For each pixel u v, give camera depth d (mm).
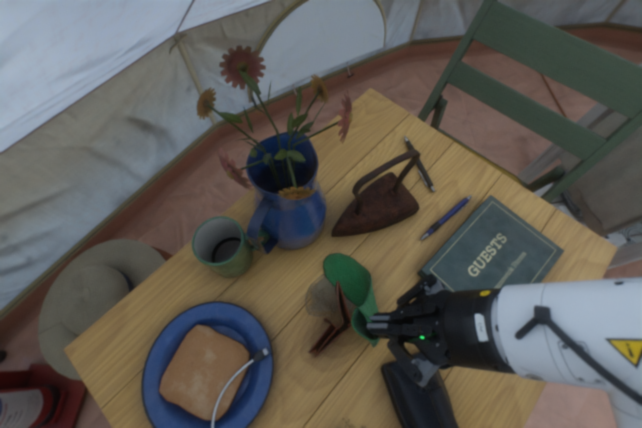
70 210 1093
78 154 1003
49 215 1040
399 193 578
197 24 1033
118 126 1064
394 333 367
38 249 1072
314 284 545
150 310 525
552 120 700
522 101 720
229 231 547
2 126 476
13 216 945
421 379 314
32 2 227
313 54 1413
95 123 989
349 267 555
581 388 1082
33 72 348
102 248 943
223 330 510
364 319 469
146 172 1277
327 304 531
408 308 368
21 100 410
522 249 552
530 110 718
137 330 511
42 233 1052
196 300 533
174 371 467
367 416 460
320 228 549
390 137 688
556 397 1069
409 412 439
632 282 218
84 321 760
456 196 623
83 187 1086
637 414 199
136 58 949
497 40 701
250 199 619
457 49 757
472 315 283
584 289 233
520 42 677
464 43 743
